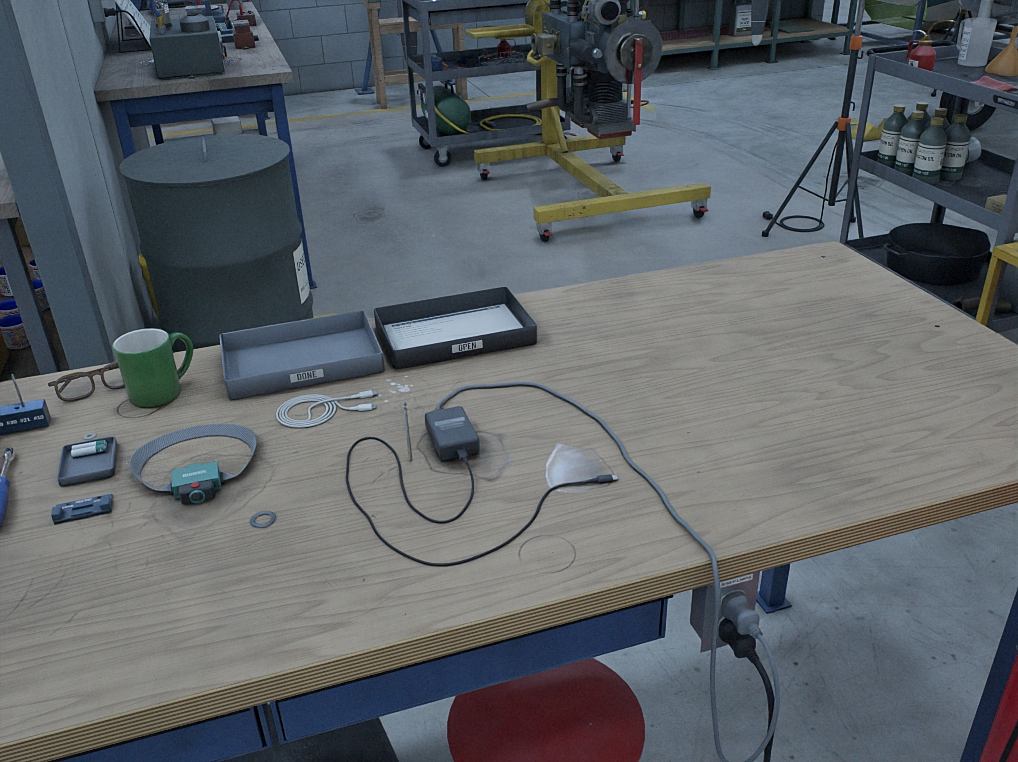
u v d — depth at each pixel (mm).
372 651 945
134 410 1365
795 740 1882
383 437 1280
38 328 2434
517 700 1467
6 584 1046
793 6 7948
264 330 1515
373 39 6443
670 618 2188
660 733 1908
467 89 6976
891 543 2389
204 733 992
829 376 1380
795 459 1201
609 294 1655
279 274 2692
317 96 6949
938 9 7273
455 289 3848
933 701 1954
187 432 1297
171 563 1067
